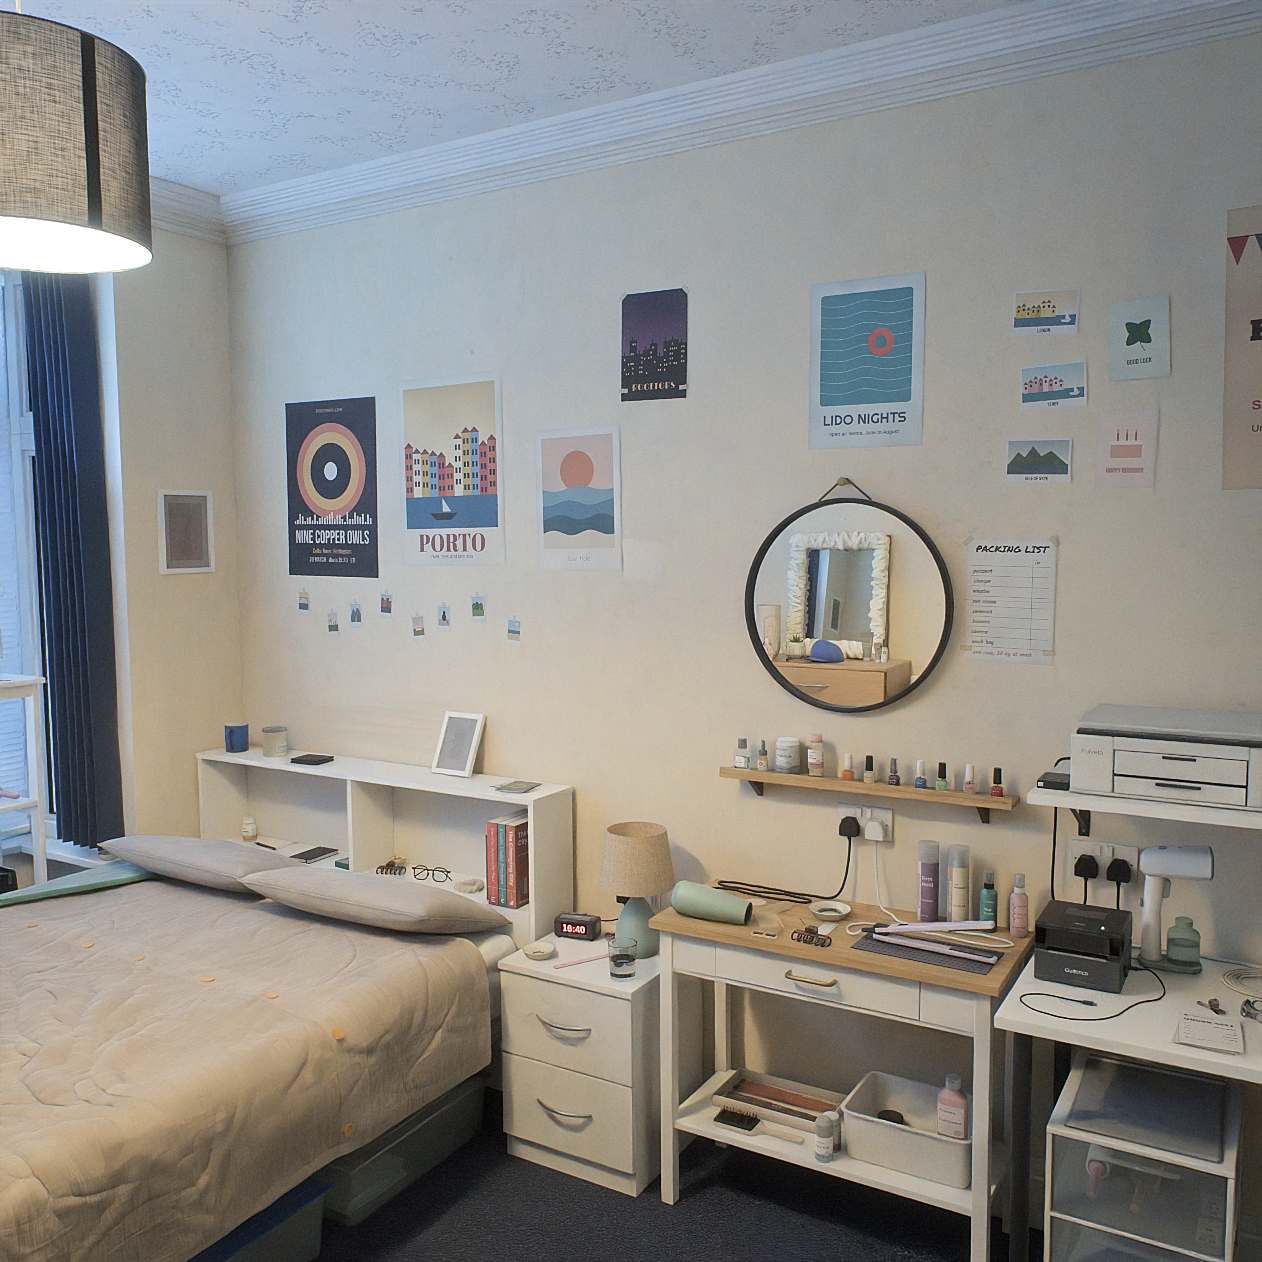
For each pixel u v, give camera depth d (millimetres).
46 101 1705
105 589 3704
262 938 3016
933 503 2763
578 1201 2870
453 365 3501
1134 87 2471
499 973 3130
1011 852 2726
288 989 2678
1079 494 2589
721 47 2675
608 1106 2889
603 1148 2907
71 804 3780
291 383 3870
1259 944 2464
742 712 3072
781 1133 2757
